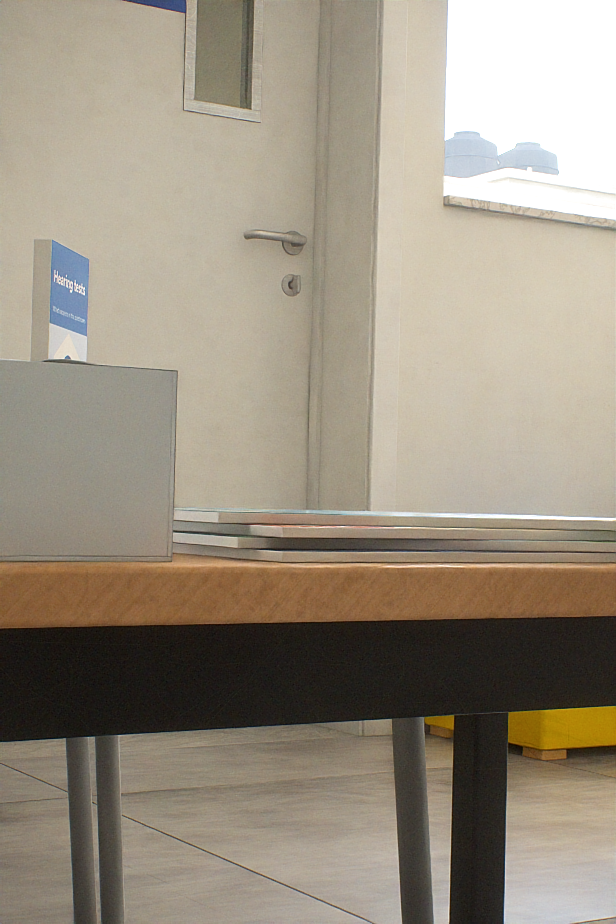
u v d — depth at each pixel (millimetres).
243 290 3362
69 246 3158
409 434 3326
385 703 685
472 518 721
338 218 3388
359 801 2548
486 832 952
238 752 3005
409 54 3333
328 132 3435
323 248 3426
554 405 3529
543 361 3514
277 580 618
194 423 3299
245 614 611
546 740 2995
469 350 3409
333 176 3411
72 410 609
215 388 3325
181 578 597
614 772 2895
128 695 623
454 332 3388
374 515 700
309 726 3373
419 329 3341
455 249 3391
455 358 3389
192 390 3297
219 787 2639
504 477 3455
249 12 3407
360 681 679
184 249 3290
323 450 3406
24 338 3108
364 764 2906
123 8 3223
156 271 3257
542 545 730
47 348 1203
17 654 599
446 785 2714
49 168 3138
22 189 3108
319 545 677
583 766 2952
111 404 617
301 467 3432
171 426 631
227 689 646
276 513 679
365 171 3306
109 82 3206
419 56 3347
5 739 597
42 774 2718
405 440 3321
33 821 2330
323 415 3411
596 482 3590
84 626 579
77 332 1274
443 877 2048
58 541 606
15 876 1995
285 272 3415
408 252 3328
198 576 600
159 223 3261
